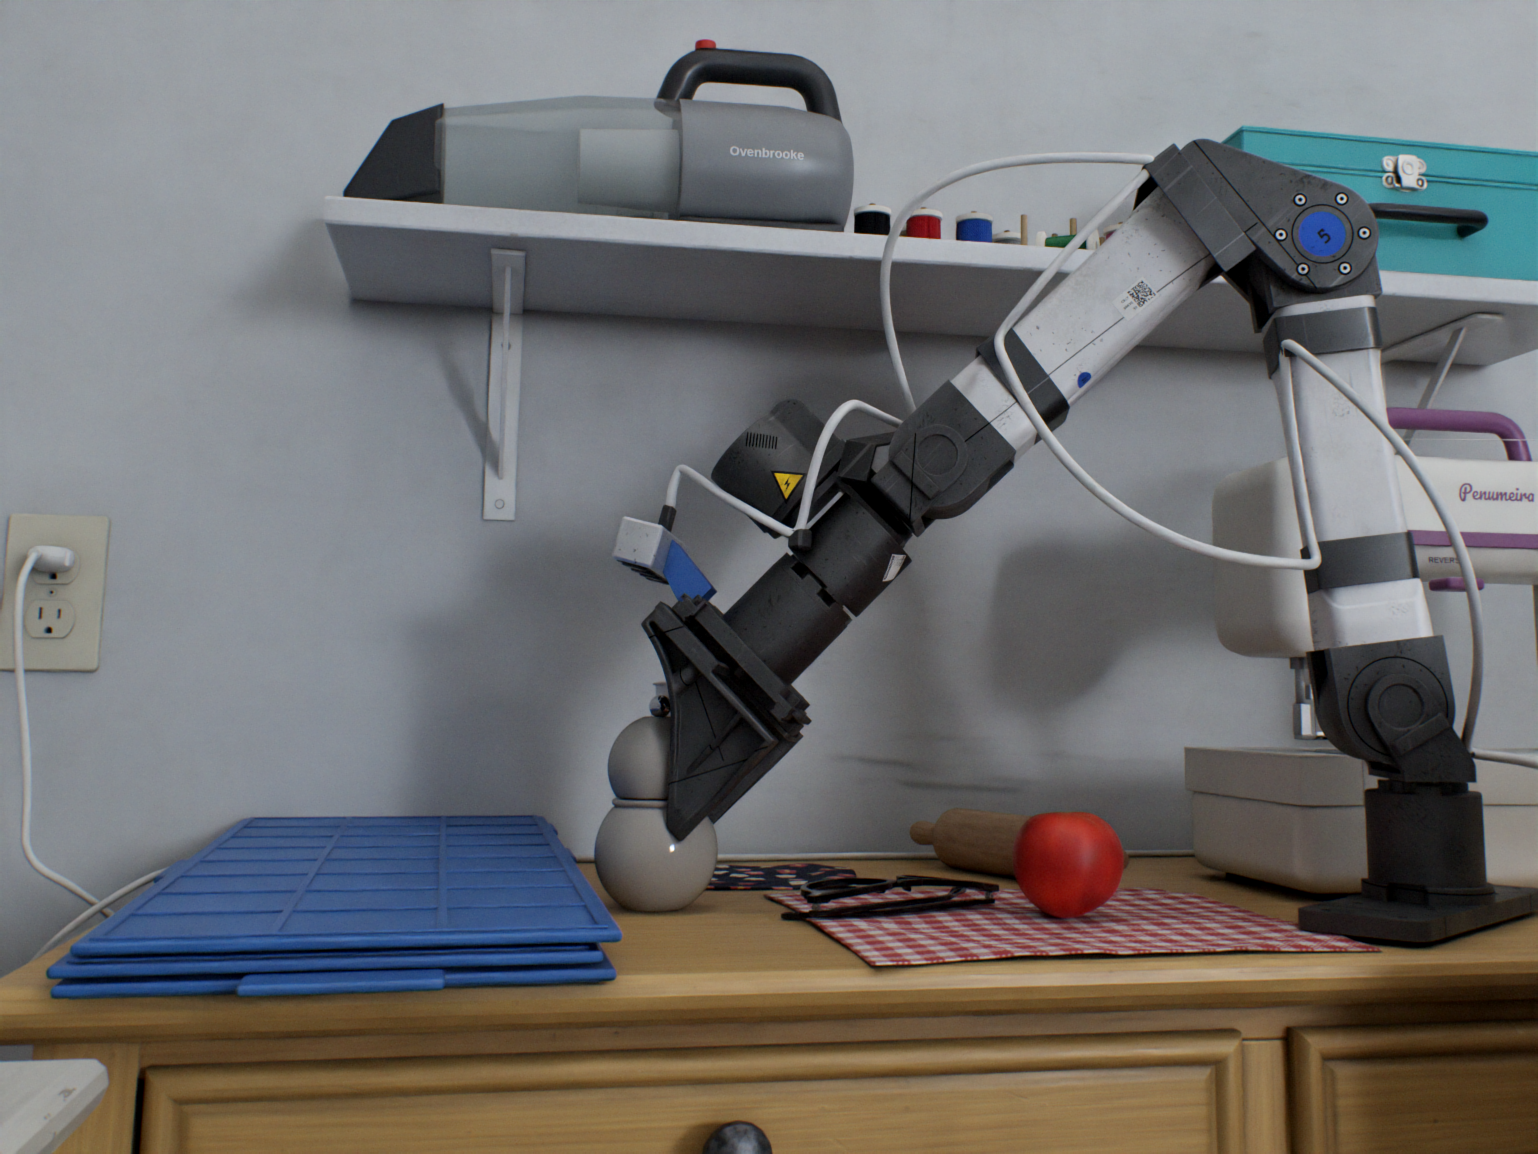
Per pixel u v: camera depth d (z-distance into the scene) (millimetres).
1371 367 904
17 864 1135
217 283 1224
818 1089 717
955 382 920
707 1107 706
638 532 908
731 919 868
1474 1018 797
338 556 1212
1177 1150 746
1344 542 887
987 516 1323
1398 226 1221
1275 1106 769
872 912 871
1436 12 1488
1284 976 753
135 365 1203
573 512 1254
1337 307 904
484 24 1299
